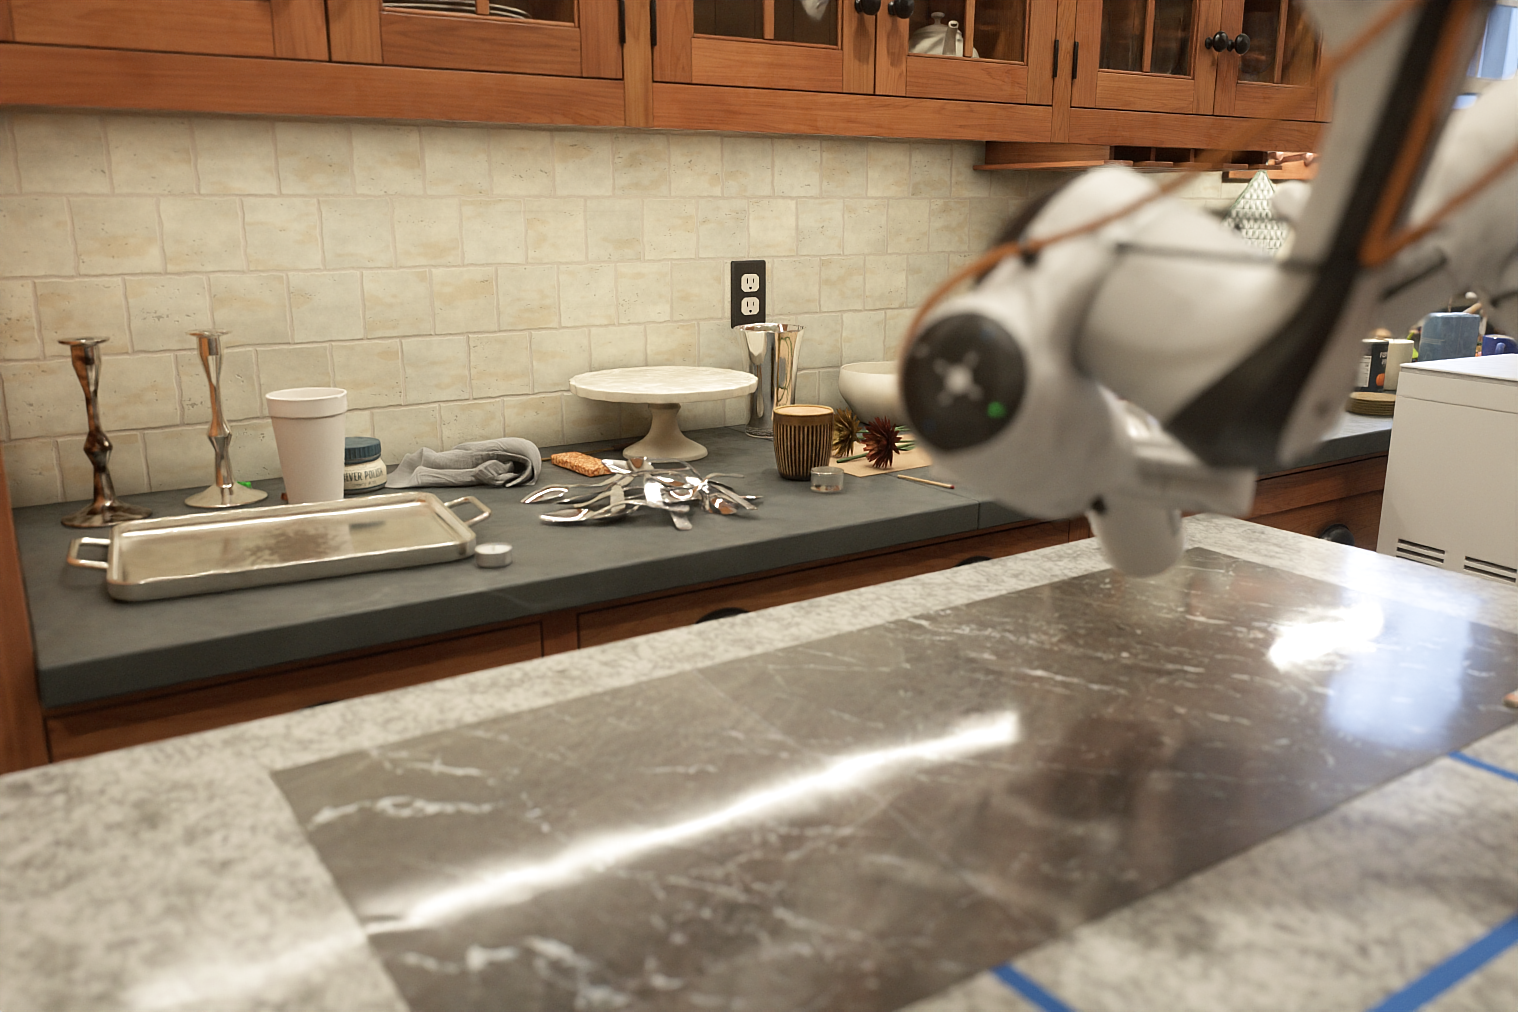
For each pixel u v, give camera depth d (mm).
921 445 593
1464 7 438
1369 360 2355
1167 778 898
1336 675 1095
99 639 1061
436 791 879
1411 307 753
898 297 2226
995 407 559
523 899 742
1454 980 666
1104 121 1975
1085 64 1926
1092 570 1412
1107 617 1248
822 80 1664
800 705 1029
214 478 1547
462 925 716
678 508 1444
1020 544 1649
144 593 1155
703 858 789
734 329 1956
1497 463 1802
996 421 560
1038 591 1332
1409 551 1951
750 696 1048
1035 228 598
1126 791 879
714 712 1015
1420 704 1031
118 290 1534
